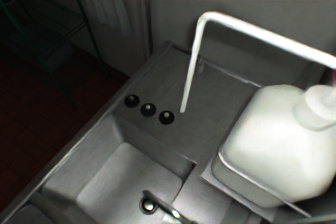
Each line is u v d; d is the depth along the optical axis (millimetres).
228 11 946
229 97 975
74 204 1000
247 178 346
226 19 250
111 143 1076
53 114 1930
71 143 846
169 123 904
